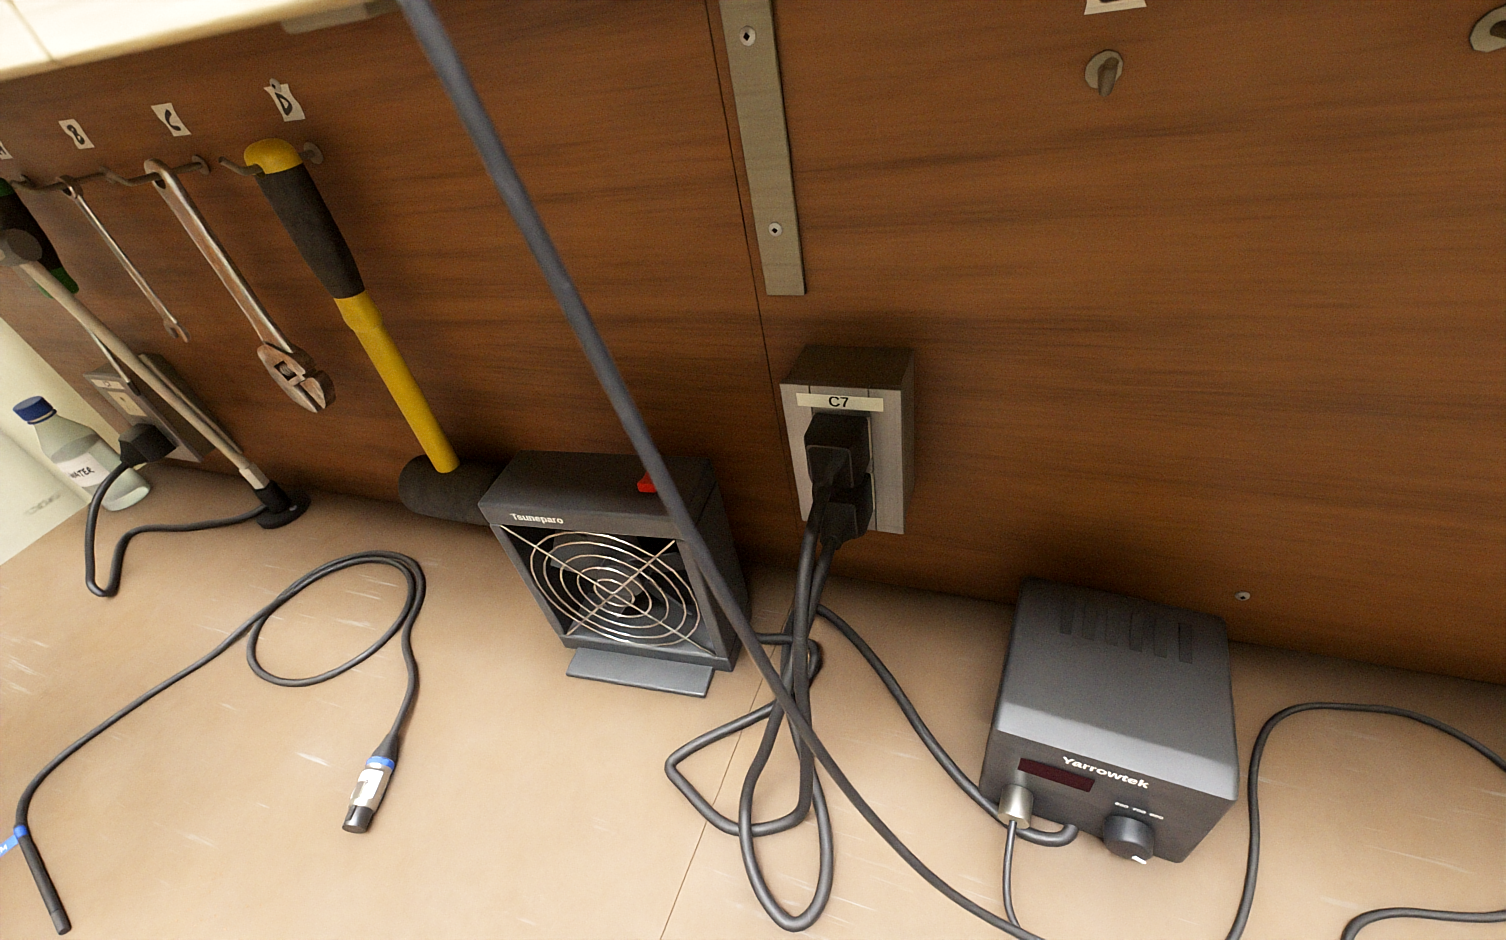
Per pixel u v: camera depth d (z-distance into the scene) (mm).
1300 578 412
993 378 391
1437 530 361
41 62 116
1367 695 425
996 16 277
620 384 116
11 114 534
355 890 449
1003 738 359
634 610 557
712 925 396
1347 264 294
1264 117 270
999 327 369
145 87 466
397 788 499
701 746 475
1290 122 268
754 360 444
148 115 483
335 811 494
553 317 480
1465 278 283
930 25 287
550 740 505
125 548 792
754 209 367
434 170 429
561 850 444
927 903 385
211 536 779
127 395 706
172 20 100
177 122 477
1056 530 453
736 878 413
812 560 358
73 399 942
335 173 459
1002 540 476
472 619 610
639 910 409
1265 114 269
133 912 465
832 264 378
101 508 868
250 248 544
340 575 687
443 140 411
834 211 357
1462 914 337
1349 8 241
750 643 161
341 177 460
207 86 446
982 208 330
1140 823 358
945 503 471
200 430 694
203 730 571
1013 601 516
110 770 558
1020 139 304
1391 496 357
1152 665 369
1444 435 328
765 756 405
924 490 470
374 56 388
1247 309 320
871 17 293
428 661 583
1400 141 261
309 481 800
